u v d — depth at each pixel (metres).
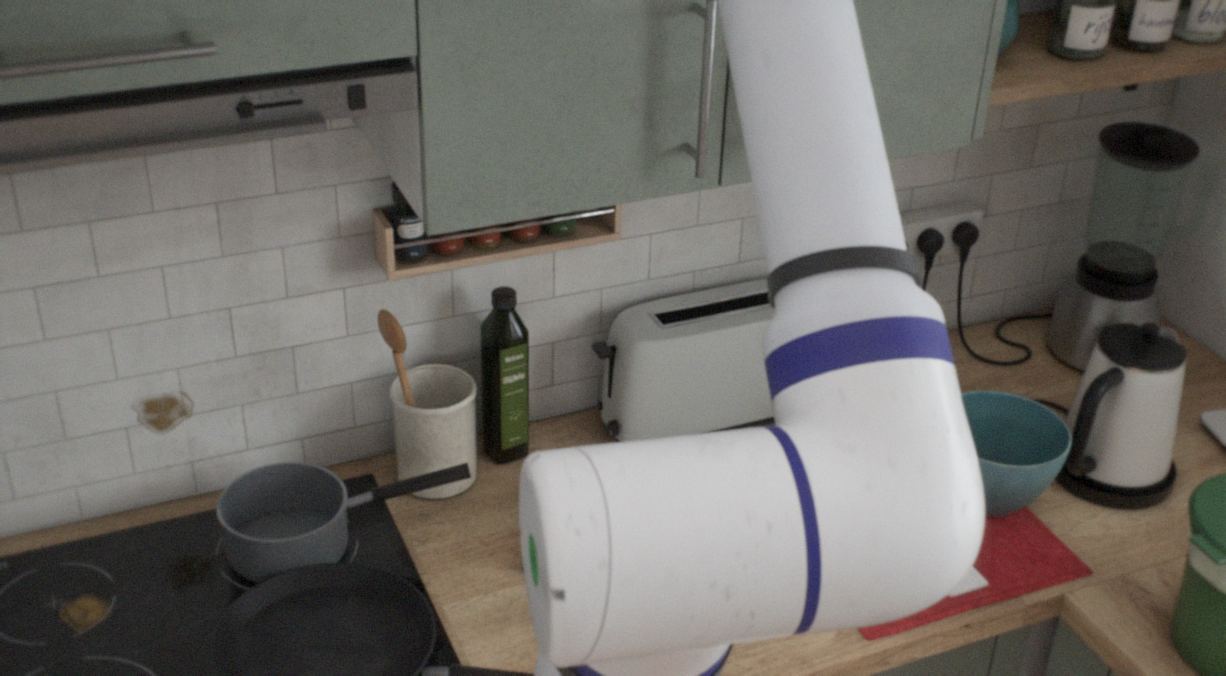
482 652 1.741
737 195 2.103
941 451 0.809
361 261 1.902
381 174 1.850
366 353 1.977
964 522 0.809
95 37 1.287
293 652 1.715
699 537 0.765
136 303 1.801
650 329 2.033
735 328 2.049
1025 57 2.000
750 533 0.770
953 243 2.272
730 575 0.768
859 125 0.882
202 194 1.764
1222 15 2.049
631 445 0.805
